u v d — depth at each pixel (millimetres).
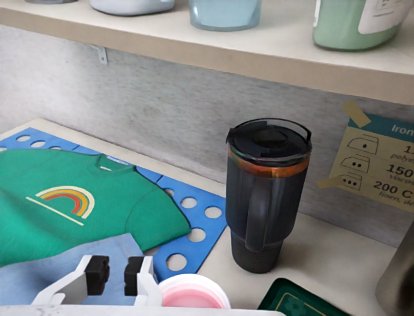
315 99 480
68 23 297
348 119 471
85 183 651
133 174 675
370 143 470
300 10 330
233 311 151
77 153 744
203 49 237
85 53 692
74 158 725
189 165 710
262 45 230
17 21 334
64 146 774
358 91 197
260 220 339
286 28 270
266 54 215
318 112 489
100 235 537
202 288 351
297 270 490
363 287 468
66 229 549
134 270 185
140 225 554
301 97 490
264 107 532
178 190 636
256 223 341
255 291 461
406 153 451
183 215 575
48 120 893
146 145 752
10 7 334
